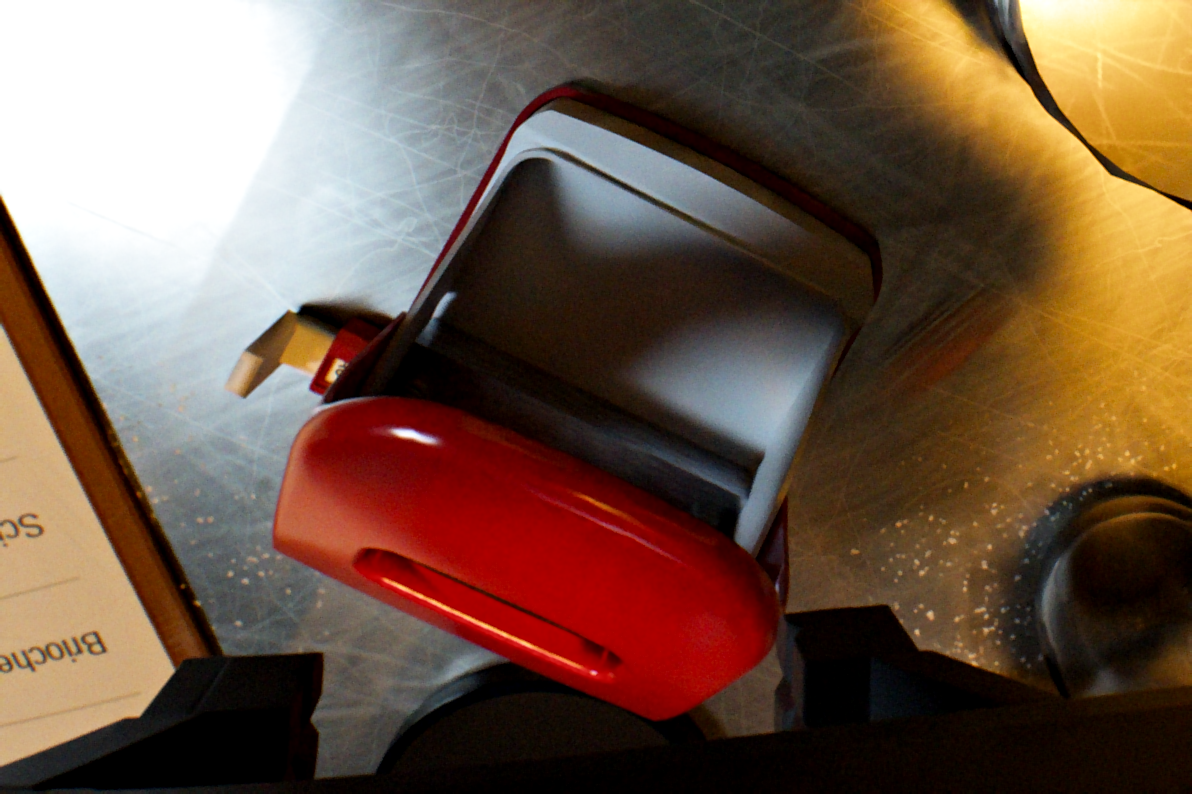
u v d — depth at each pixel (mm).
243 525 286
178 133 268
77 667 286
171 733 105
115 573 282
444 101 270
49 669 286
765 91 273
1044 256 285
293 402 281
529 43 268
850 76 274
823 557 297
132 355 277
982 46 274
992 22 273
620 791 83
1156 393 293
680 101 273
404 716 299
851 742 92
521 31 267
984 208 281
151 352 277
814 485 293
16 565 280
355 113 269
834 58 273
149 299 275
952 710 118
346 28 265
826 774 87
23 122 265
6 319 270
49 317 274
